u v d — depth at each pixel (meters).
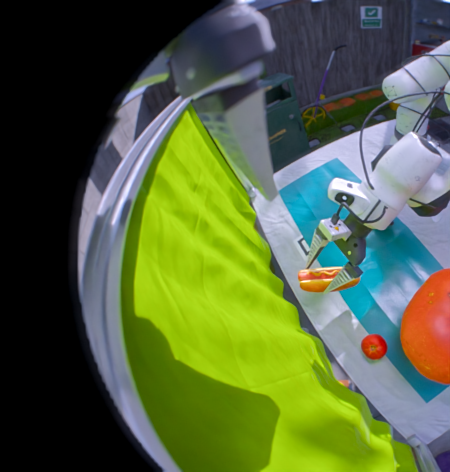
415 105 0.534
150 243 0.099
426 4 0.881
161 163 0.128
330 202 0.676
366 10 0.934
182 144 0.194
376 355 0.451
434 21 1.244
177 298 0.114
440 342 0.322
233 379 0.133
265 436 0.110
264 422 0.127
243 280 0.303
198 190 0.261
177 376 0.068
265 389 0.170
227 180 0.468
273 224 0.649
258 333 0.234
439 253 0.607
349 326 0.529
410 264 0.593
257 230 1.397
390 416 0.432
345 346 0.508
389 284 0.571
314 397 0.277
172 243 0.138
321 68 1.604
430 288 0.393
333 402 0.314
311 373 0.332
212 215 0.310
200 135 0.304
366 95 2.143
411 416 0.431
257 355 0.203
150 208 0.100
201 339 0.119
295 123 1.281
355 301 0.554
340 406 0.318
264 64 1.027
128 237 0.064
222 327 0.162
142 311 0.059
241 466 0.054
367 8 0.902
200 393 0.080
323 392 0.327
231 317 0.200
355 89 2.153
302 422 0.181
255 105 0.064
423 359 0.328
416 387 0.464
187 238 0.172
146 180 0.098
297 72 1.488
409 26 1.335
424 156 0.295
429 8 0.966
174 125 0.164
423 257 0.600
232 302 0.245
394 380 0.474
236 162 0.109
